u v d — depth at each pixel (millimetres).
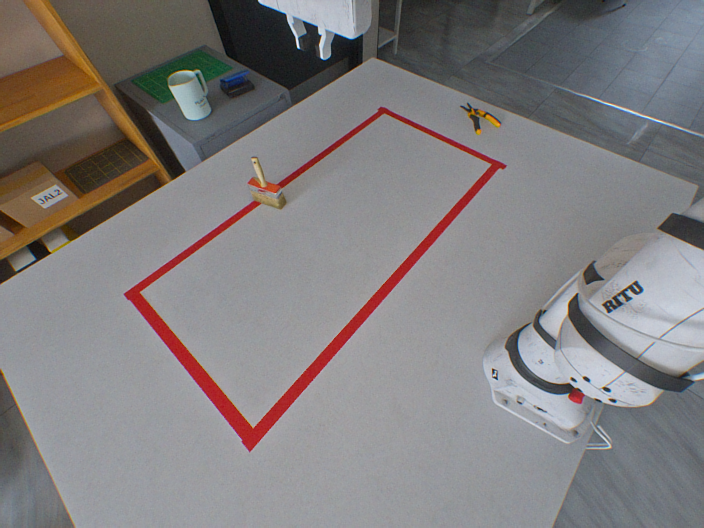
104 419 652
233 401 663
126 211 965
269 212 947
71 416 657
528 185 978
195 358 715
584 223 892
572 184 974
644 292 312
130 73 1384
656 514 1083
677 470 1147
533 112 2327
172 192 1004
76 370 708
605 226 884
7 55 1100
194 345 731
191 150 1177
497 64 2708
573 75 2579
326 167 1048
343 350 715
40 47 1146
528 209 925
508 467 589
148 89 1318
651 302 308
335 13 386
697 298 279
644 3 3260
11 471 1201
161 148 1548
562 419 586
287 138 1137
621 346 325
